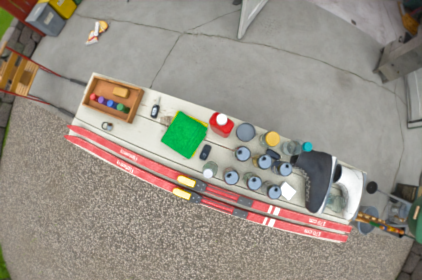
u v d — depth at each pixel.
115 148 0.744
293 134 1.494
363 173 0.707
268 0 1.615
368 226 1.210
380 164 1.466
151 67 1.549
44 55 1.595
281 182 0.747
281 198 0.741
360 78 1.541
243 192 0.745
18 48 1.314
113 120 0.772
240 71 1.540
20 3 0.964
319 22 1.594
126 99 0.774
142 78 1.541
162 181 0.719
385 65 1.327
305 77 1.536
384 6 1.658
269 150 0.743
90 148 0.751
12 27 1.103
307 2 1.620
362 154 1.477
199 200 0.697
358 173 0.690
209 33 1.575
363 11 1.630
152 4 1.617
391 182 1.448
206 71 1.541
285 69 1.542
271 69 1.542
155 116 0.755
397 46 1.185
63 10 1.465
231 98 1.520
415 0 1.374
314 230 0.711
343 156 1.477
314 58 1.554
